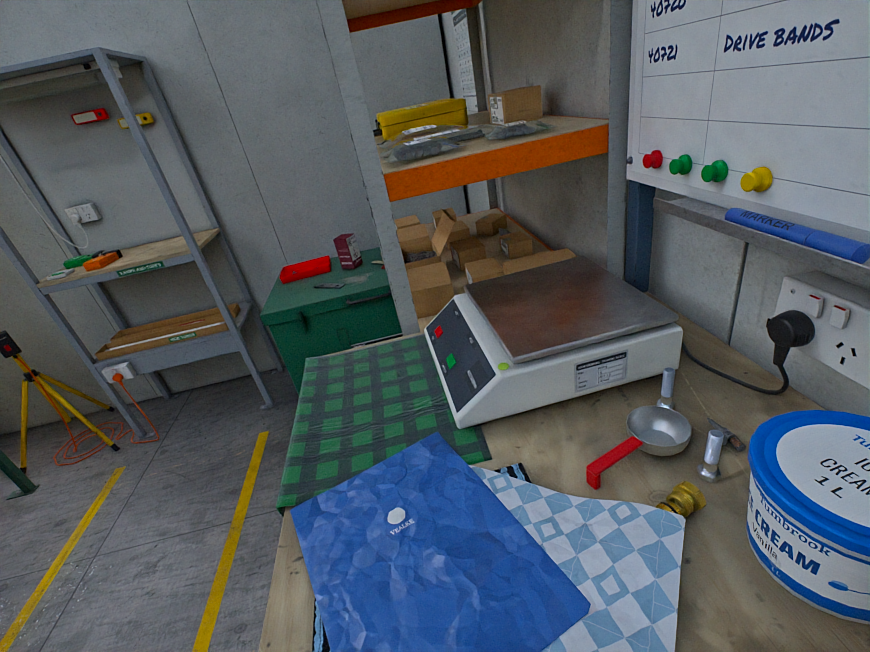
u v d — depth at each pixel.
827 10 0.347
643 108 0.603
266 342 2.468
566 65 0.904
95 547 1.680
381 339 1.903
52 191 1.966
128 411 2.176
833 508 0.281
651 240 0.714
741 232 0.424
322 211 2.212
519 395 0.521
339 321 1.831
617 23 0.631
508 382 0.509
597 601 0.342
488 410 0.524
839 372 0.428
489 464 0.493
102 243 2.102
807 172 0.394
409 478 0.491
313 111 1.994
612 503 0.395
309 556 0.428
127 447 2.210
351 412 0.622
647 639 0.315
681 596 0.341
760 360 0.574
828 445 0.322
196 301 2.336
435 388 0.634
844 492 0.289
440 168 0.693
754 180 0.432
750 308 0.570
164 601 1.425
